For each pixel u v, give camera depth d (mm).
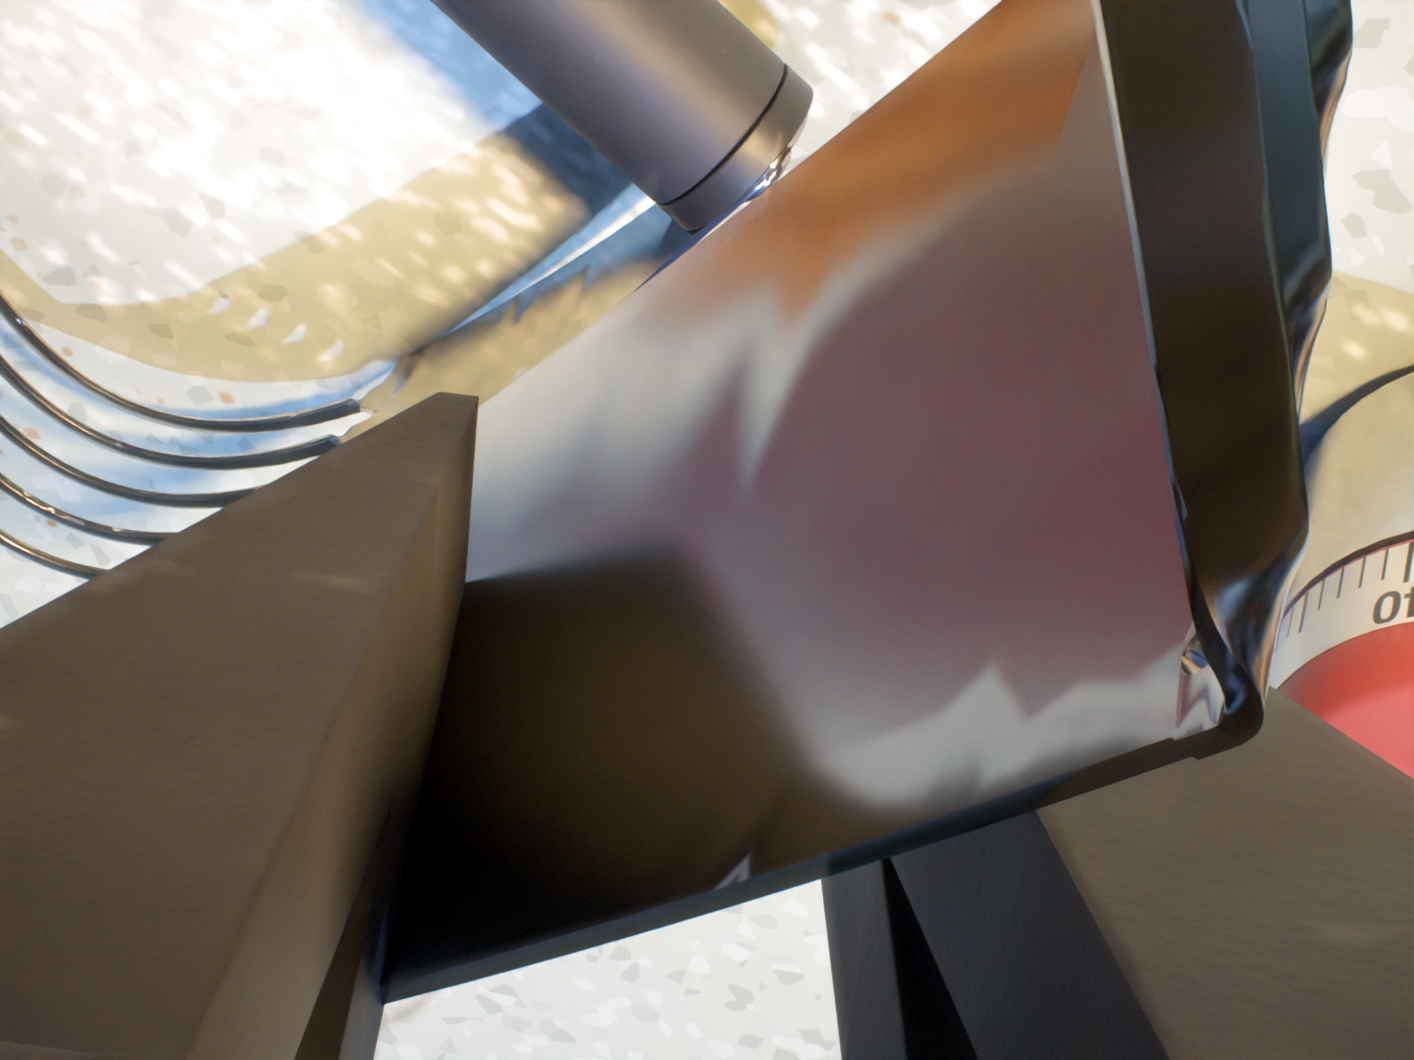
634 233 472
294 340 516
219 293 512
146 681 107
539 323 477
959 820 105
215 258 508
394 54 475
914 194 129
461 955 124
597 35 431
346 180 491
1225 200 85
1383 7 433
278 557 118
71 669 107
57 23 485
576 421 141
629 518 133
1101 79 122
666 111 435
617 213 484
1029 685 105
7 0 485
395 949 128
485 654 136
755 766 116
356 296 507
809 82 461
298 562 118
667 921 117
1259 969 95
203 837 97
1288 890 100
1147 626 102
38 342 510
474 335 496
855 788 110
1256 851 102
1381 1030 92
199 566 116
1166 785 106
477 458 146
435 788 133
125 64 487
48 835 96
